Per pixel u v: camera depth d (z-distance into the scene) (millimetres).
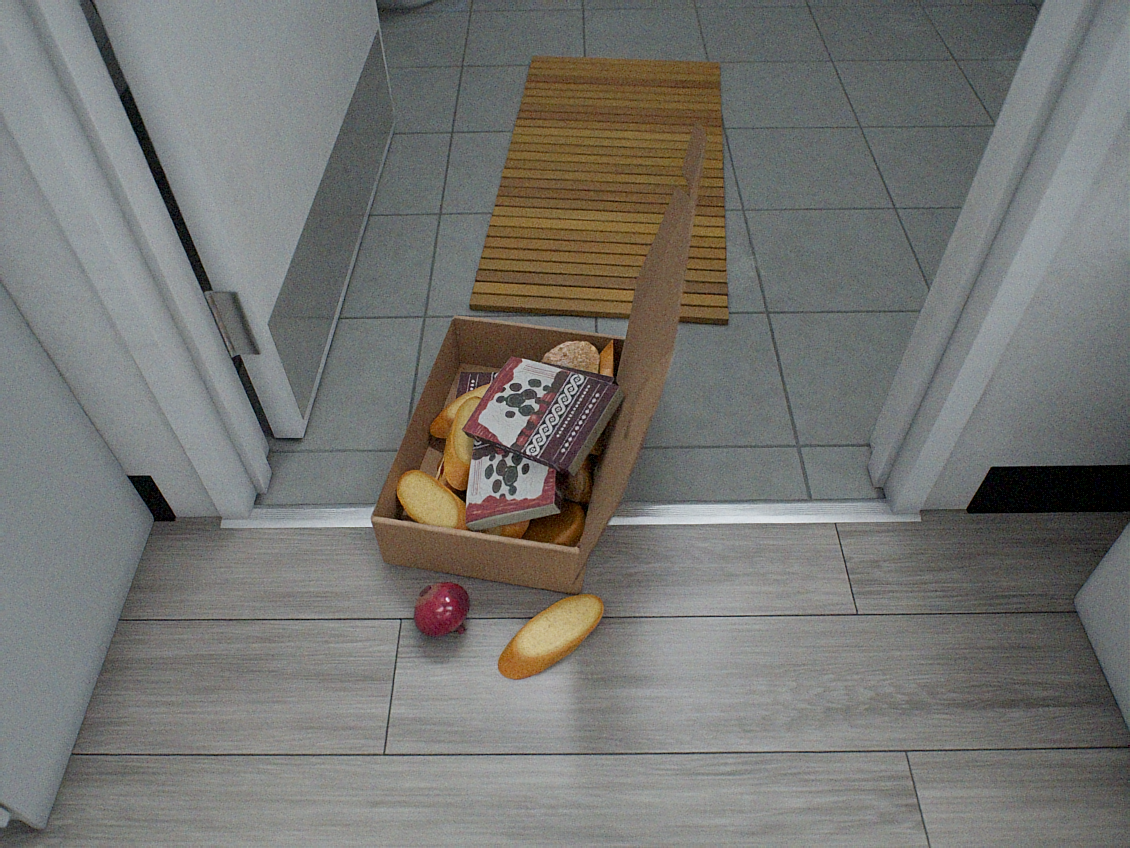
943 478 1176
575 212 1679
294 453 1320
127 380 1027
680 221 1116
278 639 1119
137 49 858
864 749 1014
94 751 1027
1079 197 820
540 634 1095
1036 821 957
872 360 1426
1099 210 840
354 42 1568
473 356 1417
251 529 1230
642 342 1112
